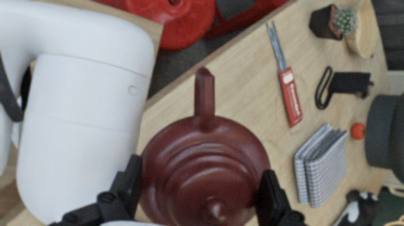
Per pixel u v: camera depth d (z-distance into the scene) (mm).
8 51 178
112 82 189
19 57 190
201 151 188
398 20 1349
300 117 653
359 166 933
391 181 1288
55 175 174
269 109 610
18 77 203
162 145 190
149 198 194
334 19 623
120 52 190
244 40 554
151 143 195
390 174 1293
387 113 878
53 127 175
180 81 493
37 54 194
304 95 683
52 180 174
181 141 189
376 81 980
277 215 154
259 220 176
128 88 200
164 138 192
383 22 1435
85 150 180
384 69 1036
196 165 178
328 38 676
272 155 628
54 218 178
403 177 806
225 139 193
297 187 699
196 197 174
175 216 178
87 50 179
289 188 679
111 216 131
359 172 939
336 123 793
